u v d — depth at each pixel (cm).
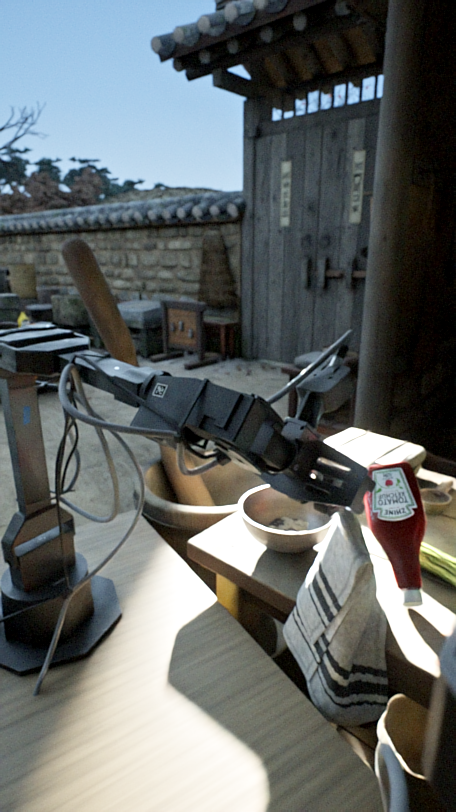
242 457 42.3
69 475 242.4
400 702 86.7
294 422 48.3
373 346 216.2
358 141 378.8
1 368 60.1
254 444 45.5
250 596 79.8
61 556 72.1
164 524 100.9
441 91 210.0
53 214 696.3
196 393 43.5
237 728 57.1
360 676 60.8
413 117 189.5
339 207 401.4
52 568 71.1
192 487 118.9
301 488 48.2
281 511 85.5
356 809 48.8
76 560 75.0
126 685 62.9
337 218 404.7
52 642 64.4
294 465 47.2
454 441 263.7
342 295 417.5
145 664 66.1
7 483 234.0
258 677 64.0
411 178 198.6
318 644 60.3
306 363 264.4
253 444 45.6
